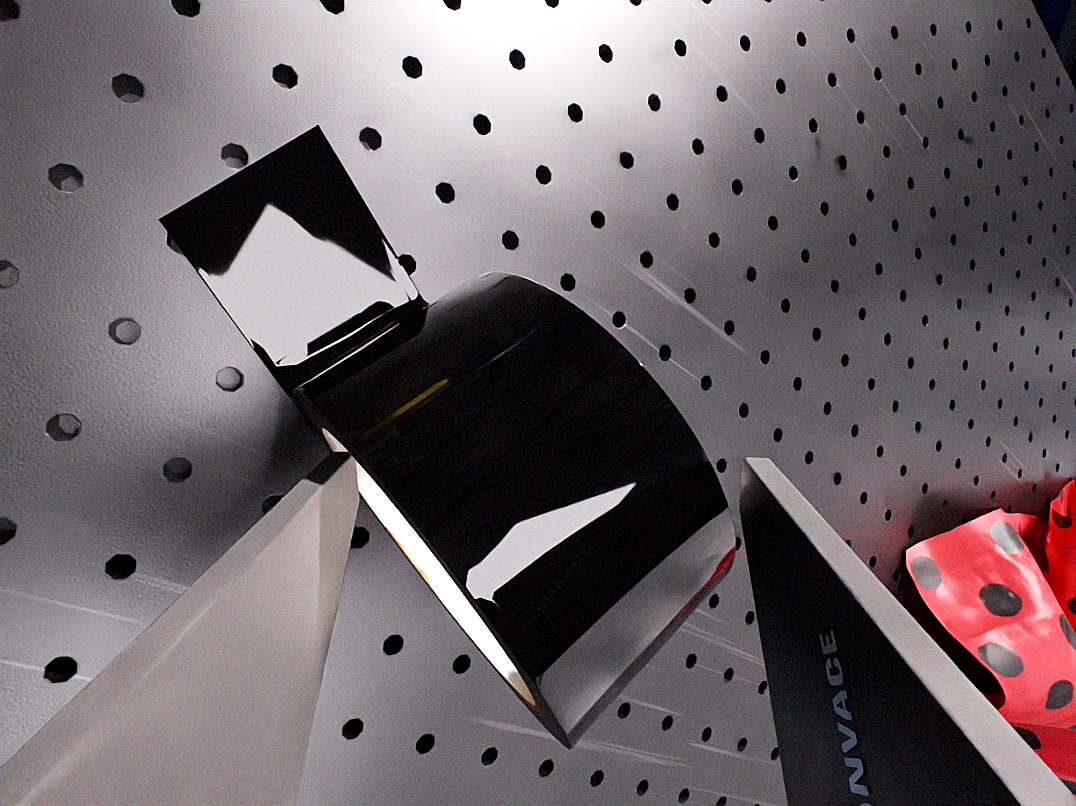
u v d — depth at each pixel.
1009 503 0.365
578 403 0.097
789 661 0.083
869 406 0.285
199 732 0.062
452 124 0.173
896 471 0.300
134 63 0.135
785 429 0.255
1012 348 0.355
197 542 0.147
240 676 0.070
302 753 0.087
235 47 0.145
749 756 0.256
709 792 0.244
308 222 0.155
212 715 0.064
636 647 0.101
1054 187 0.371
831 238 0.263
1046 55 0.355
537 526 0.089
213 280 0.145
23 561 0.130
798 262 0.253
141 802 0.054
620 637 0.097
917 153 0.293
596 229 0.200
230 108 0.145
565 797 0.208
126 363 0.137
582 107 0.195
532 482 0.090
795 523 0.081
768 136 0.240
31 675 0.132
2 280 0.135
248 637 0.072
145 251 0.138
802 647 0.079
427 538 0.084
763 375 0.246
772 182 0.242
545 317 0.106
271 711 0.078
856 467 0.283
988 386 0.343
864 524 0.289
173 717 0.058
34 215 0.128
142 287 0.138
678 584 0.103
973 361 0.333
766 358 0.249
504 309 0.109
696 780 0.240
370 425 0.093
